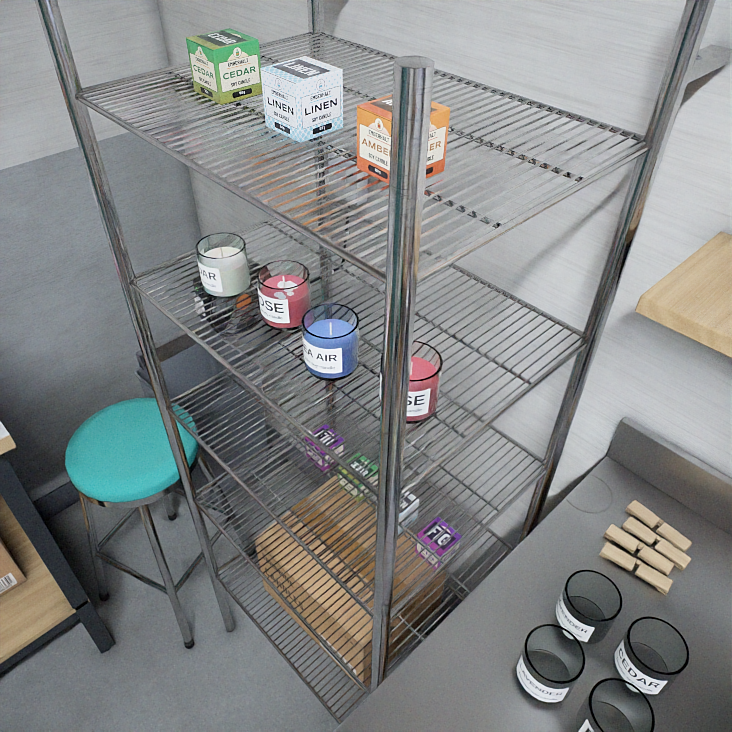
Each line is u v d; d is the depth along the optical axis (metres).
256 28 1.262
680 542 0.944
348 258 0.515
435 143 0.598
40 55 1.371
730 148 0.735
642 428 1.008
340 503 1.462
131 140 1.607
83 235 1.644
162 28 1.520
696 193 0.786
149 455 1.434
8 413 1.751
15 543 1.664
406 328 0.500
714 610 0.879
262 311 0.879
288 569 1.228
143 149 1.641
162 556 1.524
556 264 0.993
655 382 0.960
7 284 1.570
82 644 1.737
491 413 1.284
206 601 1.831
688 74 0.635
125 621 1.786
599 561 0.933
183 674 1.680
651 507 1.004
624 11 0.749
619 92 0.798
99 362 1.877
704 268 0.718
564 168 0.904
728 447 0.920
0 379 1.683
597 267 0.941
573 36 0.807
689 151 0.769
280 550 1.371
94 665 1.695
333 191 0.597
